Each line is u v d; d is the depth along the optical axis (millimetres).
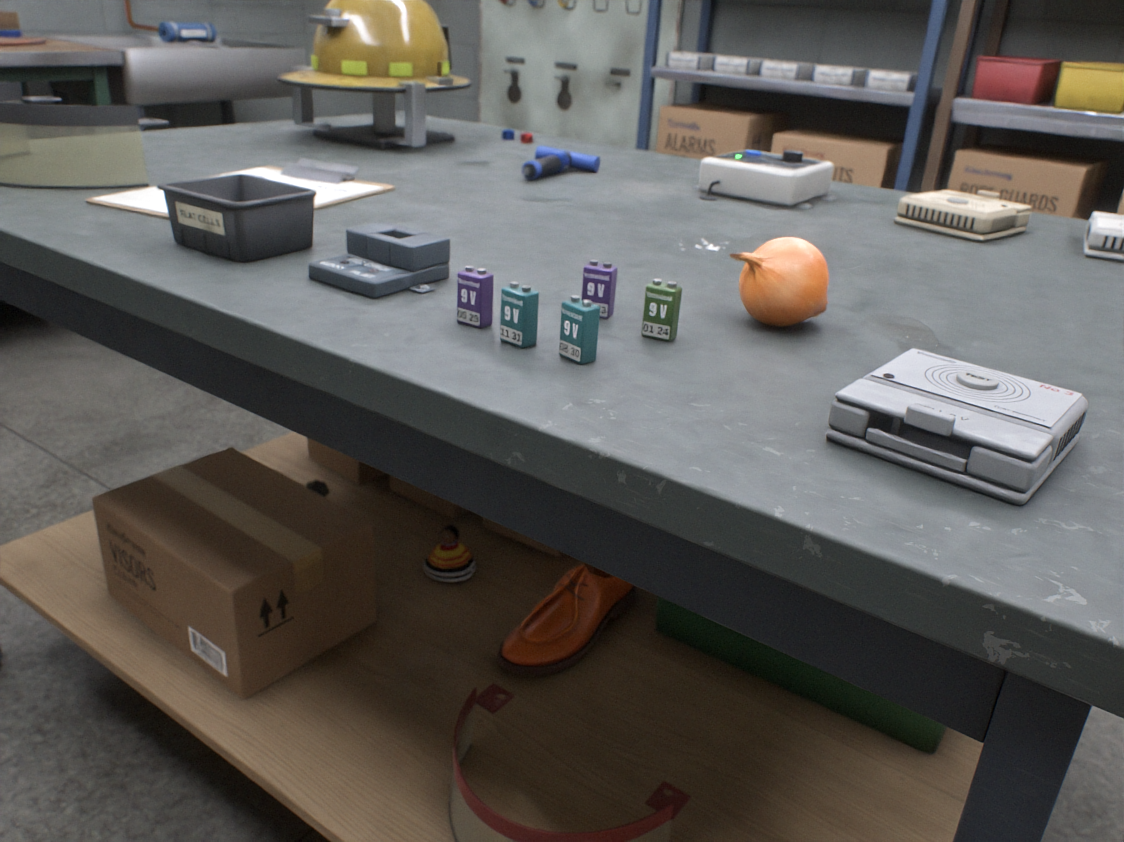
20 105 1112
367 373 687
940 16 2530
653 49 3062
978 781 512
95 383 2703
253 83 3170
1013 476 533
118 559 1400
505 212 1178
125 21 3338
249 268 889
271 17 3801
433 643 1406
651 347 750
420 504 1781
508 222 1128
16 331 3046
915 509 528
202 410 2576
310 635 1339
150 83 2883
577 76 3696
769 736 1267
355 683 1317
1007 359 770
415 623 1448
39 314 1046
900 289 949
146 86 2876
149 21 3407
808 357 749
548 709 1290
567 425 605
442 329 761
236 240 891
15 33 2940
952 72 2554
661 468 557
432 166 1449
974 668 504
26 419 2466
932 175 2666
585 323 691
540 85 3813
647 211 1231
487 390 651
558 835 981
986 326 850
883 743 1267
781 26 3184
